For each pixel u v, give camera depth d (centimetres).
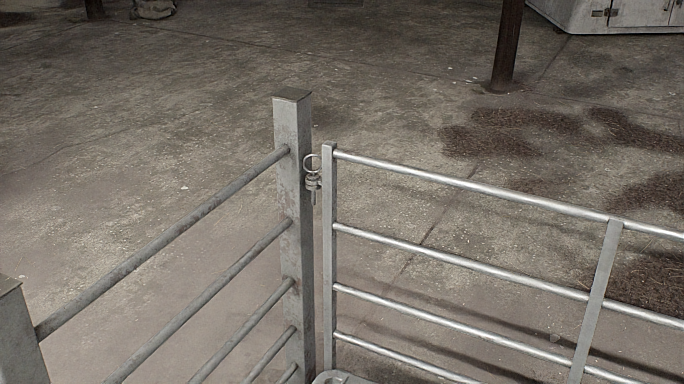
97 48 499.9
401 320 230.0
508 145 353.9
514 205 299.2
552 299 240.5
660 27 520.0
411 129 371.7
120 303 236.9
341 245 270.3
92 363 210.6
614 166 333.7
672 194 308.6
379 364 211.4
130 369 104.7
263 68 460.8
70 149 346.8
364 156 130.6
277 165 138.9
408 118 385.3
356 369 209.4
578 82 441.1
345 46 506.6
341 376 153.5
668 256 264.3
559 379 205.7
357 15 587.2
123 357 213.1
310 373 170.2
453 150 348.2
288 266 151.6
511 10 400.0
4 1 630.5
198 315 231.6
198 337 221.7
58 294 241.0
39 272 252.6
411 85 433.2
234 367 209.7
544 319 230.8
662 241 274.1
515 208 296.9
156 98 410.6
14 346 79.4
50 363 210.3
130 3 622.7
